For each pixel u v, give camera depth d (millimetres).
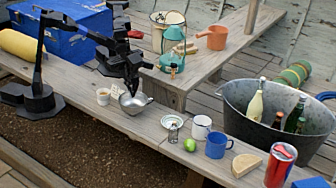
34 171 2213
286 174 1164
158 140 1419
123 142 2455
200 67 1702
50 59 1913
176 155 1358
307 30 2440
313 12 2398
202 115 1455
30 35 2131
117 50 1334
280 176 1166
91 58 2275
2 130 2629
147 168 2281
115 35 1316
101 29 2251
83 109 1589
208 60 1768
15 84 1588
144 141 1434
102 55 1894
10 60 1874
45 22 1299
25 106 1493
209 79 2150
